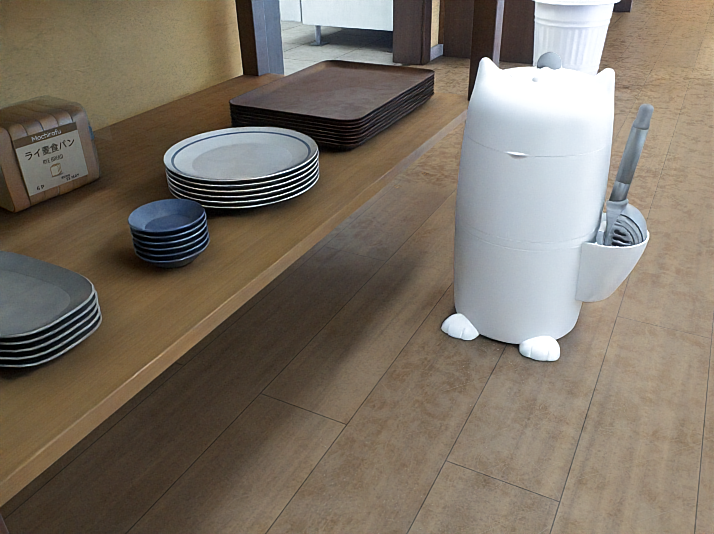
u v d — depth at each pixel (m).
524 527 0.769
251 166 0.959
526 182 0.920
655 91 2.363
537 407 0.945
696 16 3.660
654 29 3.362
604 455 0.863
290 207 0.947
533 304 1.018
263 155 0.998
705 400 0.950
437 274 1.277
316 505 0.803
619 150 1.848
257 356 1.063
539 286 0.999
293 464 0.861
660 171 1.707
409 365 1.035
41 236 0.883
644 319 1.130
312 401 0.967
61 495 0.825
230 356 1.065
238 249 0.839
